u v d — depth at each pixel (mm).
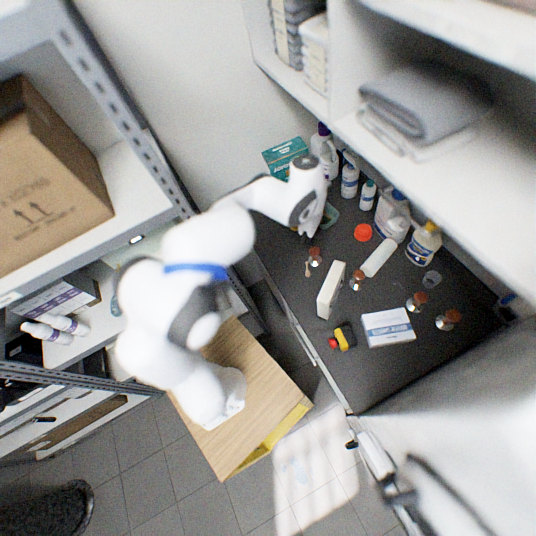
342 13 534
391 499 413
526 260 470
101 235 771
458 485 344
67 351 1119
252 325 1946
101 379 1341
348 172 1182
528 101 587
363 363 966
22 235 703
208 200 1361
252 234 546
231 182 1342
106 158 938
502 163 569
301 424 1697
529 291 447
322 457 1601
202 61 911
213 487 1630
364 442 971
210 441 958
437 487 390
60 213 710
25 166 600
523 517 221
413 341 970
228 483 1625
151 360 487
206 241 466
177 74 906
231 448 937
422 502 395
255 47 933
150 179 845
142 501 1662
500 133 606
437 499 376
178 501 1629
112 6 726
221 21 855
